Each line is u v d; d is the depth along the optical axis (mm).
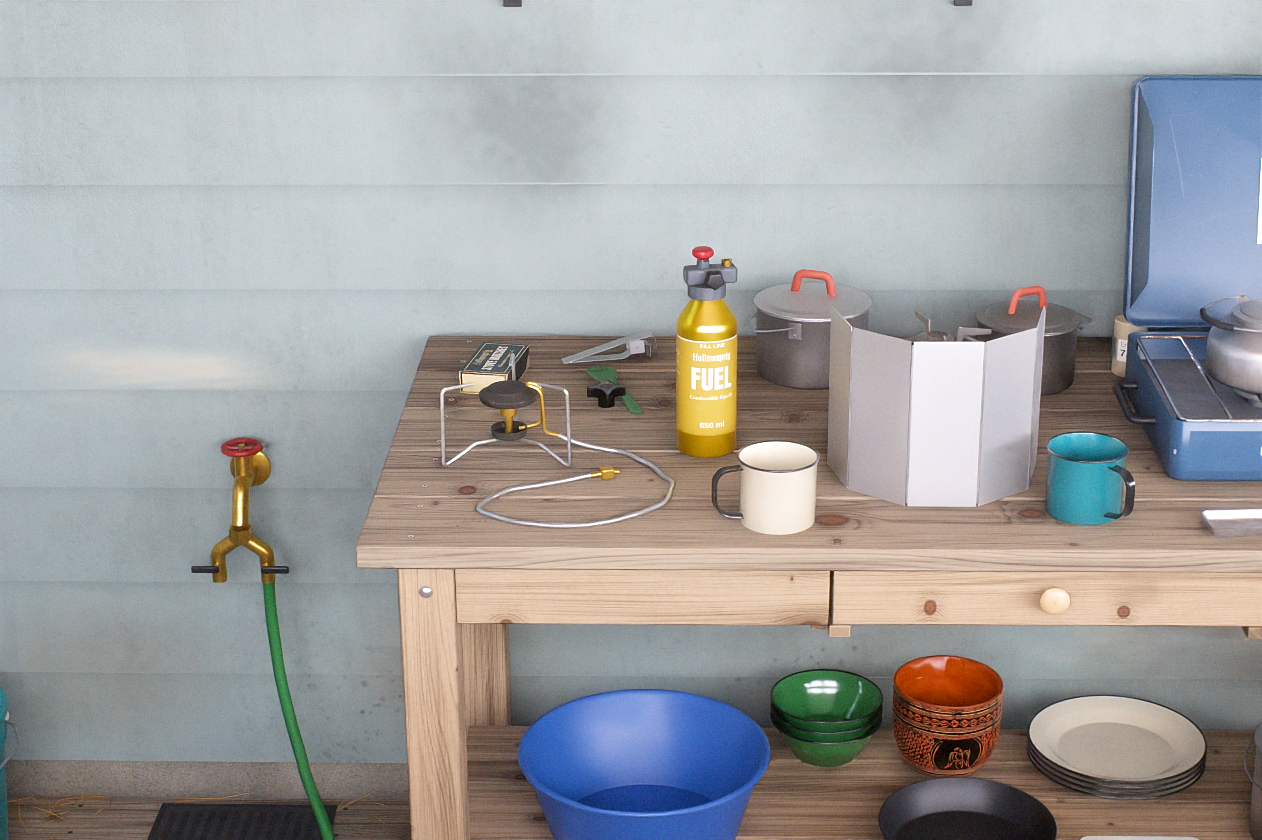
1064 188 3095
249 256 3158
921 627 3339
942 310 3162
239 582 3355
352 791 3474
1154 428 2713
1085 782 3021
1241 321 2701
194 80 3079
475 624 3213
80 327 3210
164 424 3261
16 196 3146
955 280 3134
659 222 3126
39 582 3366
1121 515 2500
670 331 3183
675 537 2513
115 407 3256
